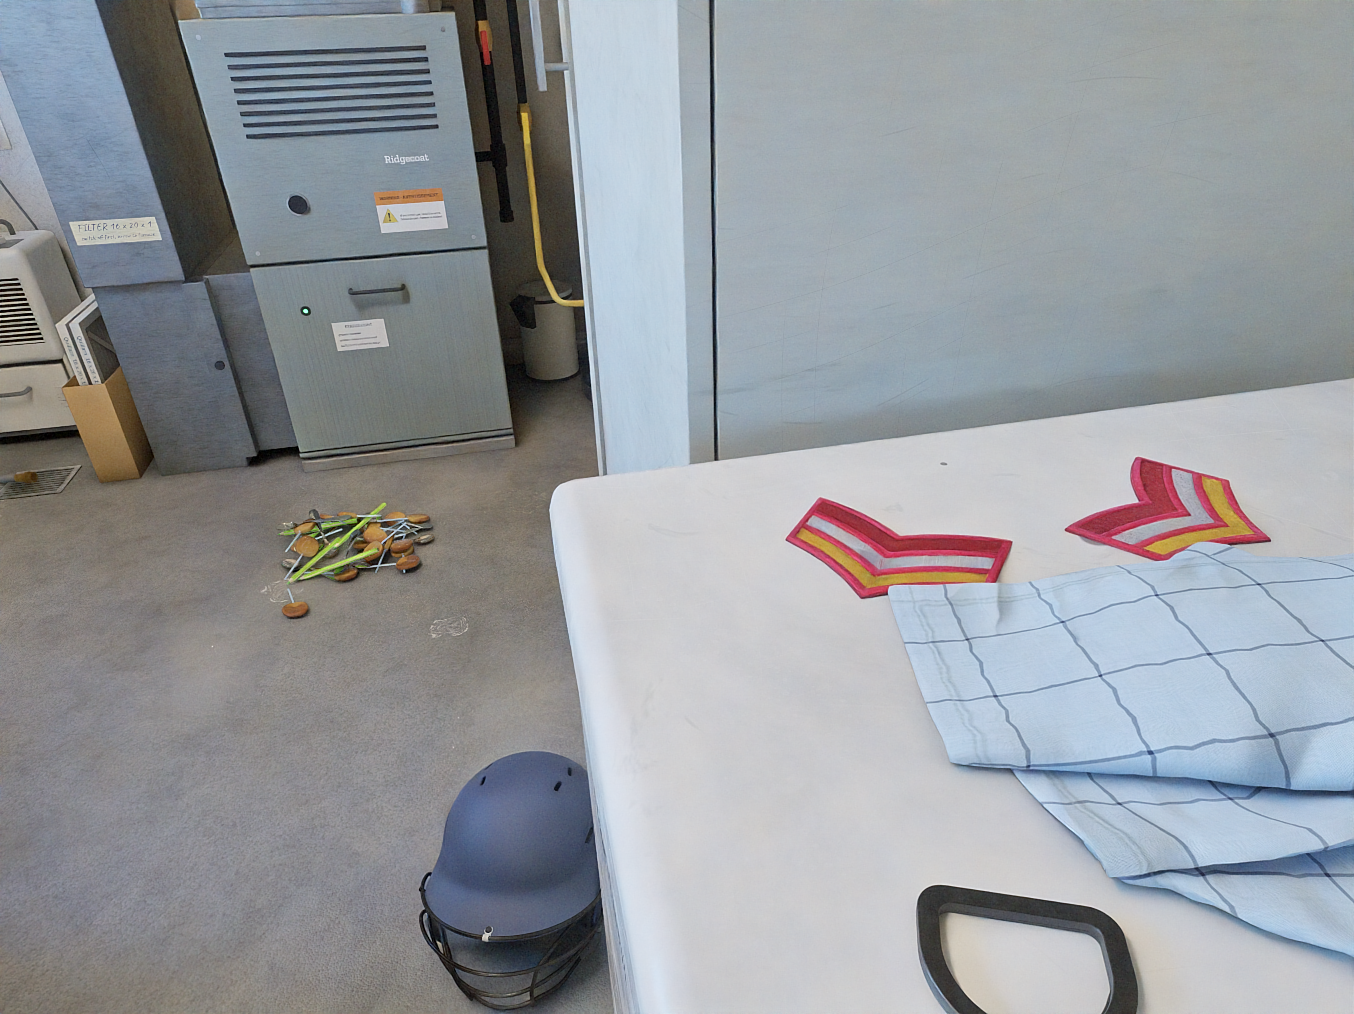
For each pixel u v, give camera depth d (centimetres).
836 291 55.2
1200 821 25.9
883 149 51.6
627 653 34.2
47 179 194.9
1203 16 51.8
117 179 197.4
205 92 189.1
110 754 148.9
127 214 201.0
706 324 54.7
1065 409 63.0
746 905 24.8
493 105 209.4
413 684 160.8
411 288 216.4
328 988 112.8
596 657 34.3
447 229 211.6
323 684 161.7
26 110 188.5
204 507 219.3
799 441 59.8
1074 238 56.8
